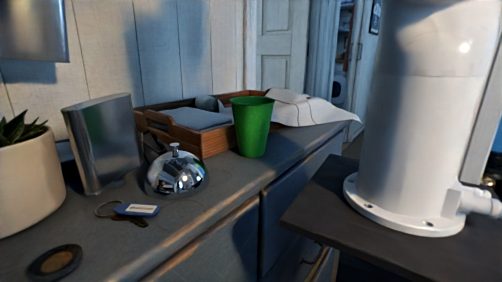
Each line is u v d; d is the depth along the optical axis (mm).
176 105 722
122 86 641
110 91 619
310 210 279
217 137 459
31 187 259
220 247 336
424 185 240
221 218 334
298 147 503
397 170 247
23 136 284
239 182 364
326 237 239
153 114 526
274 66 1842
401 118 235
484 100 545
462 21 210
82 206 304
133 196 326
